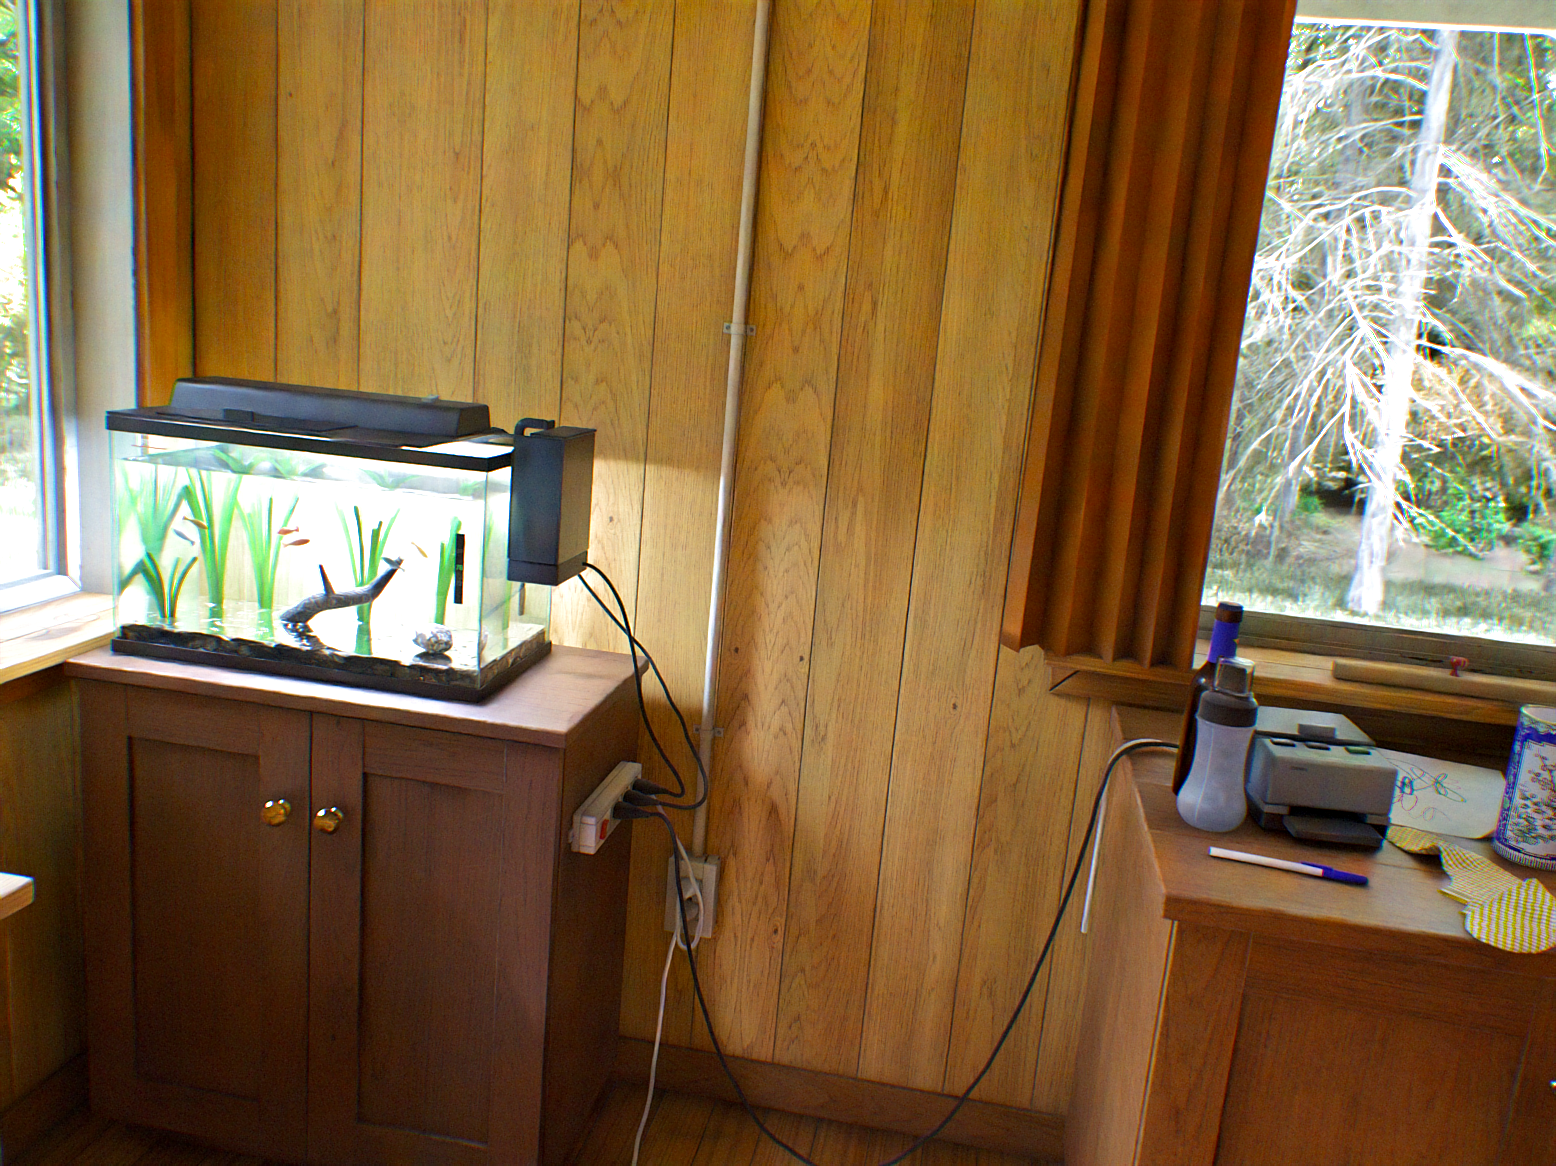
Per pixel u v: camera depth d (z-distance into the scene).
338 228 1.887
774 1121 2.000
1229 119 1.564
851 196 1.750
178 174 1.877
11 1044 1.755
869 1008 1.979
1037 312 1.737
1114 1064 1.499
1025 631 1.728
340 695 1.601
